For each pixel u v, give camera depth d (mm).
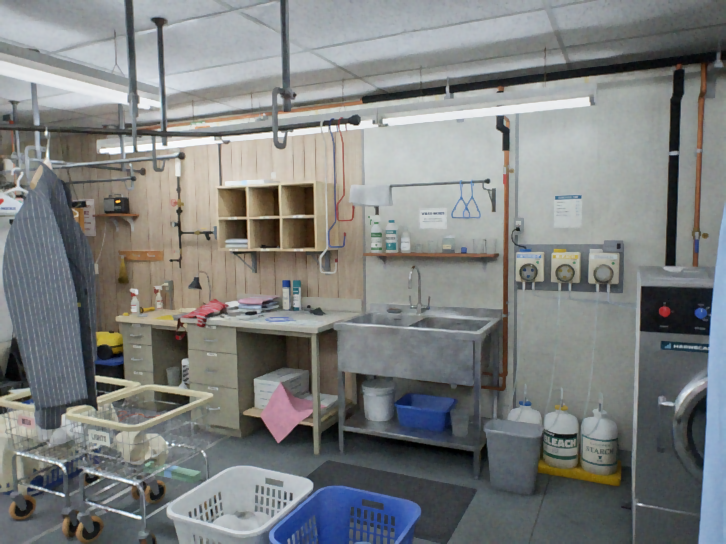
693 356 2114
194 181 4827
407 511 2445
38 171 1560
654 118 3271
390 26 2619
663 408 2141
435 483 3278
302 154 4333
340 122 1643
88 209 5431
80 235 1966
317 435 3711
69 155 5492
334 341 4345
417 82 3648
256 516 2546
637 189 3340
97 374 4979
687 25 2668
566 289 3546
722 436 391
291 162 4383
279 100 4095
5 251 1479
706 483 443
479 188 3754
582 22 2608
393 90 3856
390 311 4021
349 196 4185
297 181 4373
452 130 3802
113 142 4311
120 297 5342
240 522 2481
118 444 2724
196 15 2455
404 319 3957
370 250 4146
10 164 5903
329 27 2620
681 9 2463
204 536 2323
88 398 1734
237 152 4602
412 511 2422
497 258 3739
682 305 2113
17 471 3045
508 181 3632
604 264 3355
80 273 1662
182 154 2493
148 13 2421
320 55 3048
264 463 3606
